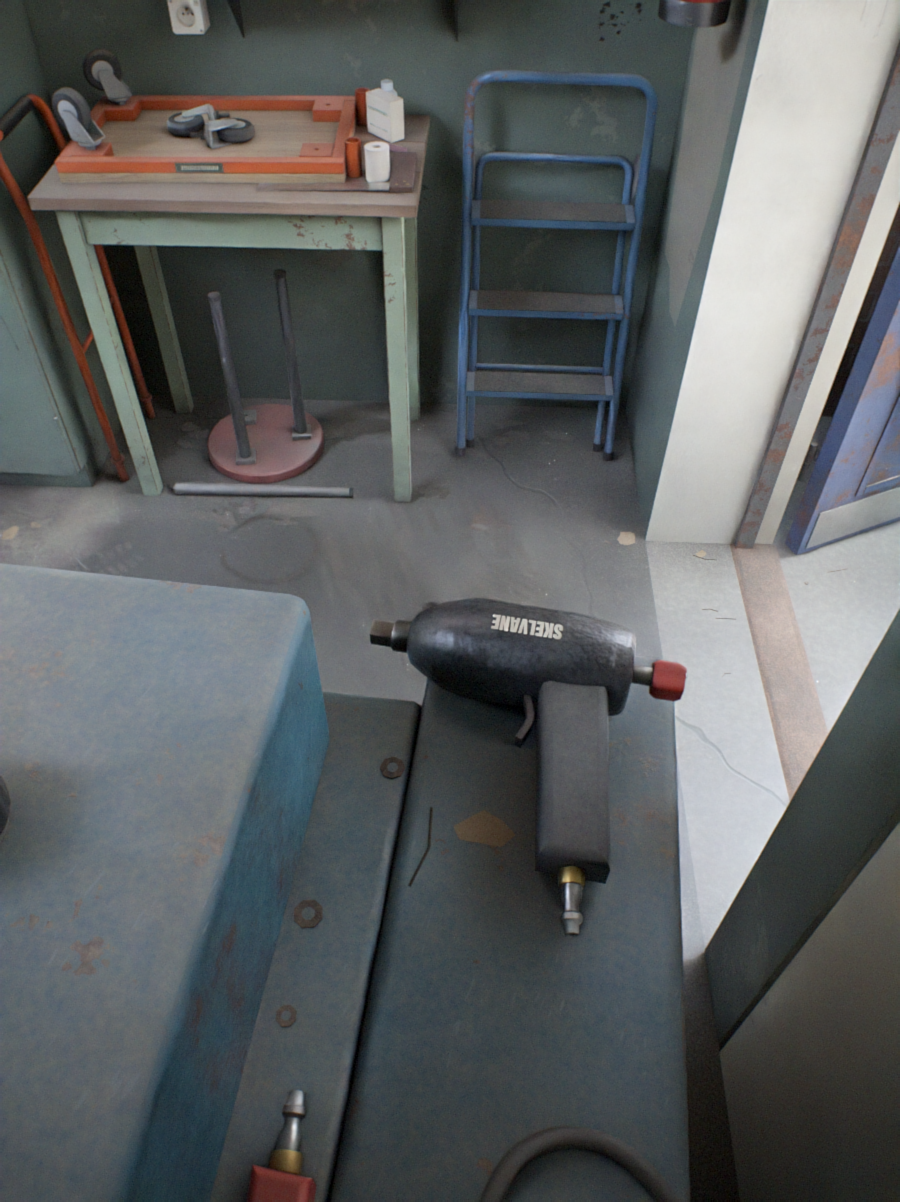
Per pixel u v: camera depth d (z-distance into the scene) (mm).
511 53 1862
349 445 2395
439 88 1918
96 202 1671
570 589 2059
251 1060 455
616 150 1999
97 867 375
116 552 2123
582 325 2325
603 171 2034
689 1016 1442
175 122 1789
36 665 444
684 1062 461
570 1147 425
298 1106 425
